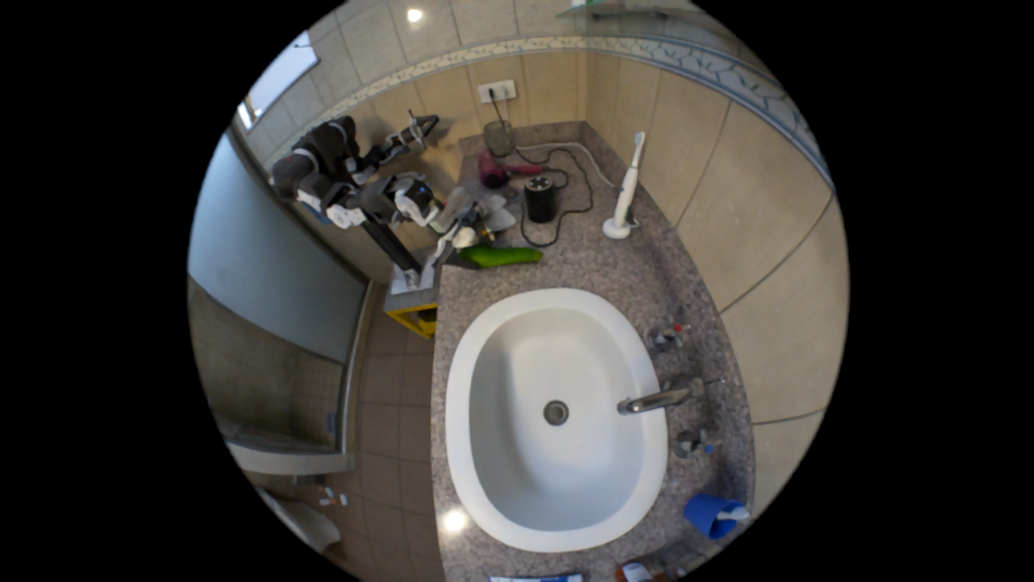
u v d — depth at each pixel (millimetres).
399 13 302
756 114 123
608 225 505
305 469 575
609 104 514
